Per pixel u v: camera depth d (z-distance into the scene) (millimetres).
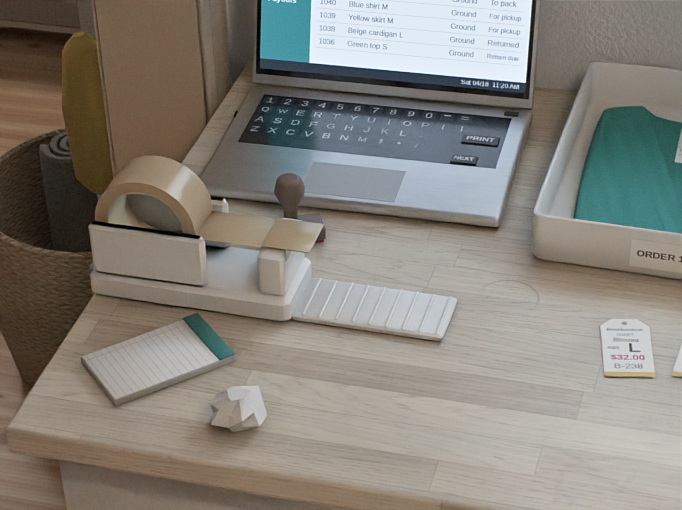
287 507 1559
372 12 1947
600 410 1552
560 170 1830
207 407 1570
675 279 1708
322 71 1983
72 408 1573
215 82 2046
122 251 1668
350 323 1653
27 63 3663
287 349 1635
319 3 1958
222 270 1692
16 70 3640
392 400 1571
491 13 1917
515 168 1857
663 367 1598
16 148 2774
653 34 1955
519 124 1923
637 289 1696
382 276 1725
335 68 1978
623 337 1633
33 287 2580
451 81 1952
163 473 1532
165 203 1638
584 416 1546
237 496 1568
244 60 2120
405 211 1796
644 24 1951
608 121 1906
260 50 1992
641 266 1706
